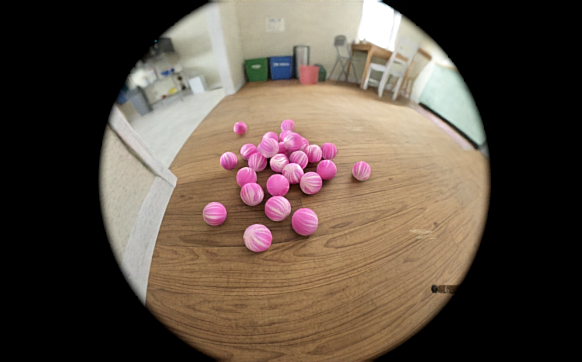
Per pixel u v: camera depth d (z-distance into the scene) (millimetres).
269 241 265
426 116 1209
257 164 409
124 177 191
